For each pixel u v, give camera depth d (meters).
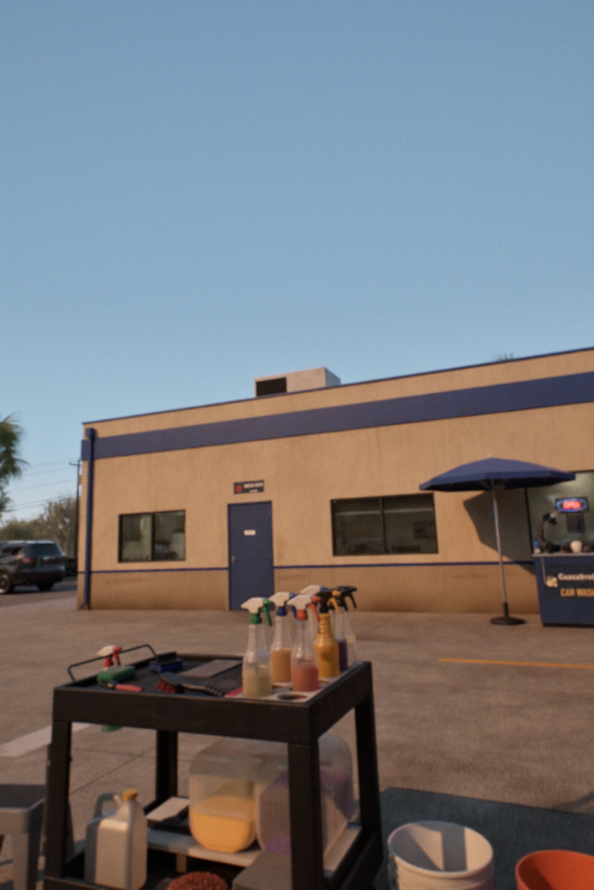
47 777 1.949
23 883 2.135
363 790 2.102
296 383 13.470
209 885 1.798
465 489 10.066
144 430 13.219
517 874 1.582
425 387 10.798
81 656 7.237
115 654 2.307
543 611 8.202
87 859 1.918
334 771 1.949
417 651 6.677
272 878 1.692
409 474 10.680
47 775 1.950
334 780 1.937
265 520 11.700
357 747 2.131
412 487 10.624
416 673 5.579
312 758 1.592
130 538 14.339
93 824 1.932
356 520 14.673
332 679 1.897
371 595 10.635
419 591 10.310
